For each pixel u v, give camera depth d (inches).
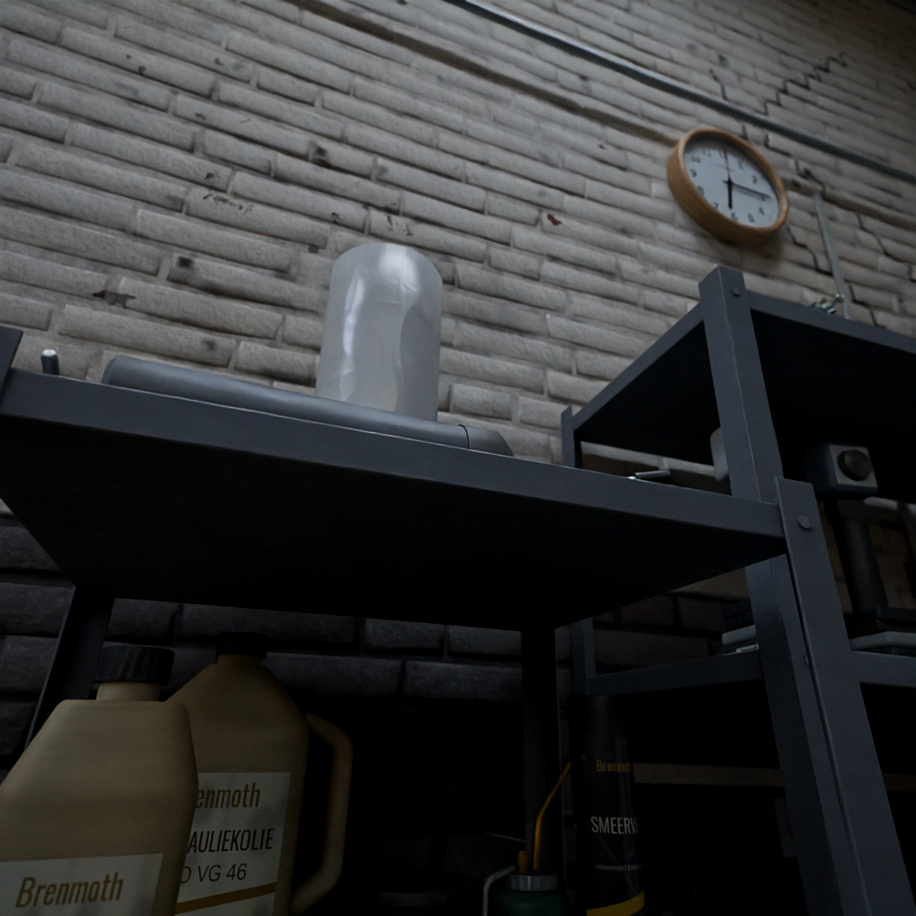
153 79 41.22
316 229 41.05
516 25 52.90
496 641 34.48
